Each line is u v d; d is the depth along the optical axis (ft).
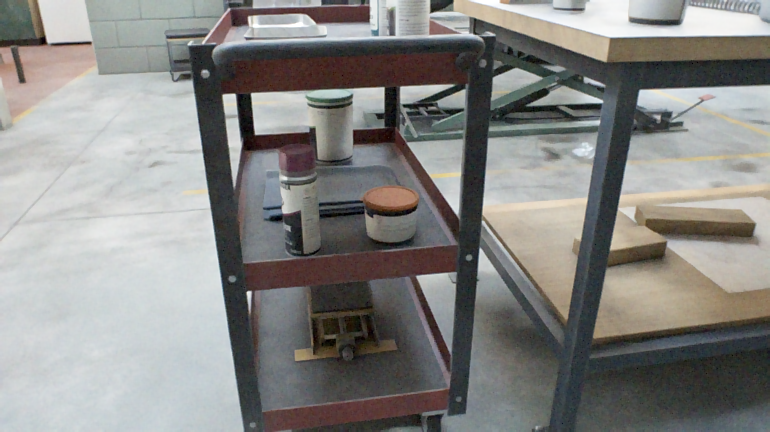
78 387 4.580
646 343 3.821
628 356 3.746
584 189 8.332
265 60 2.609
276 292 4.952
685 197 5.920
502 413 4.320
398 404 3.641
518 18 3.723
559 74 10.430
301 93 13.942
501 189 8.342
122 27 15.928
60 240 6.934
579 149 9.992
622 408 4.350
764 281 4.403
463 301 3.365
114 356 4.939
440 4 10.202
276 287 3.125
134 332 5.253
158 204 7.909
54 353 4.970
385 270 3.197
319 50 2.355
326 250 3.444
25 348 5.031
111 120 11.898
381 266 3.182
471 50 2.474
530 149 9.995
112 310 5.575
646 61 2.794
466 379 3.632
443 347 4.146
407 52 2.430
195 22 16.209
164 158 9.659
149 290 5.906
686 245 4.953
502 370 4.765
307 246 3.339
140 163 9.441
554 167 9.172
